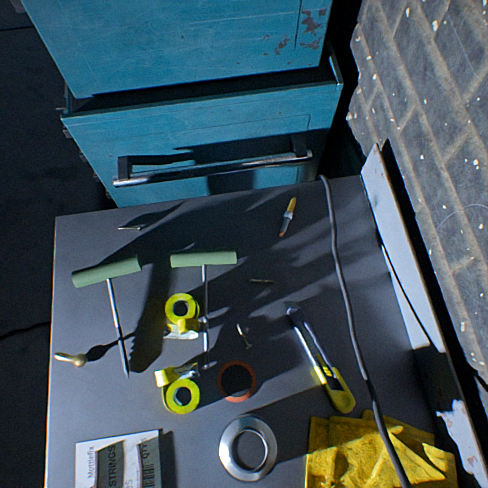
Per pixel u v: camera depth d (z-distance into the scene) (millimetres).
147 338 586
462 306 481
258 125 734
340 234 645
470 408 489
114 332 590
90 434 537
